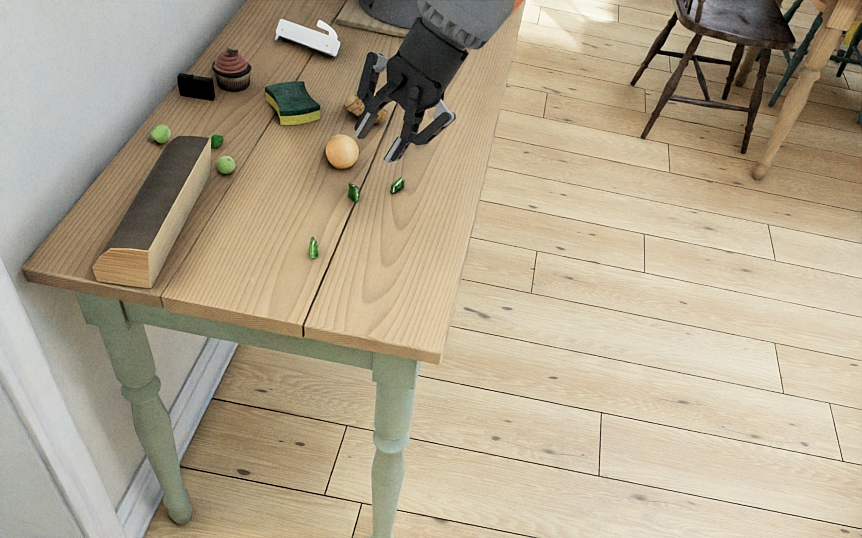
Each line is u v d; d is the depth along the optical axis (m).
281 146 1.212
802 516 1.798
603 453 1.837
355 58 1.432
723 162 2.813
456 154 1.268
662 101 2.736
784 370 2.121
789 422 1.993
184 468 1.646
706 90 2.804
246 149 1.194
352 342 0.975
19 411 1.041
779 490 1.839
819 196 2.752
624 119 2.918
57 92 0.993
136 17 1.151
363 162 1.216
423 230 1.124
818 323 2.278
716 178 2.732
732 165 2.808
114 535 1.400
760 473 1.866
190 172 1.032
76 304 1.145
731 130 2.981
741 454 1.897
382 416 1.156
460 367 1.955
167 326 1.069
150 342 1.436
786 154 2.919
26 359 1.009
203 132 1.207
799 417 2.010
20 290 0.999
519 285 2.197
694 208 2.586
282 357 1.892
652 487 1.795
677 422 1.937
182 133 1.197
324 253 1.059
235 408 1.770
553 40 3.280
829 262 2.491
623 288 2.255
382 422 1.167
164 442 1.327
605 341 2.095
